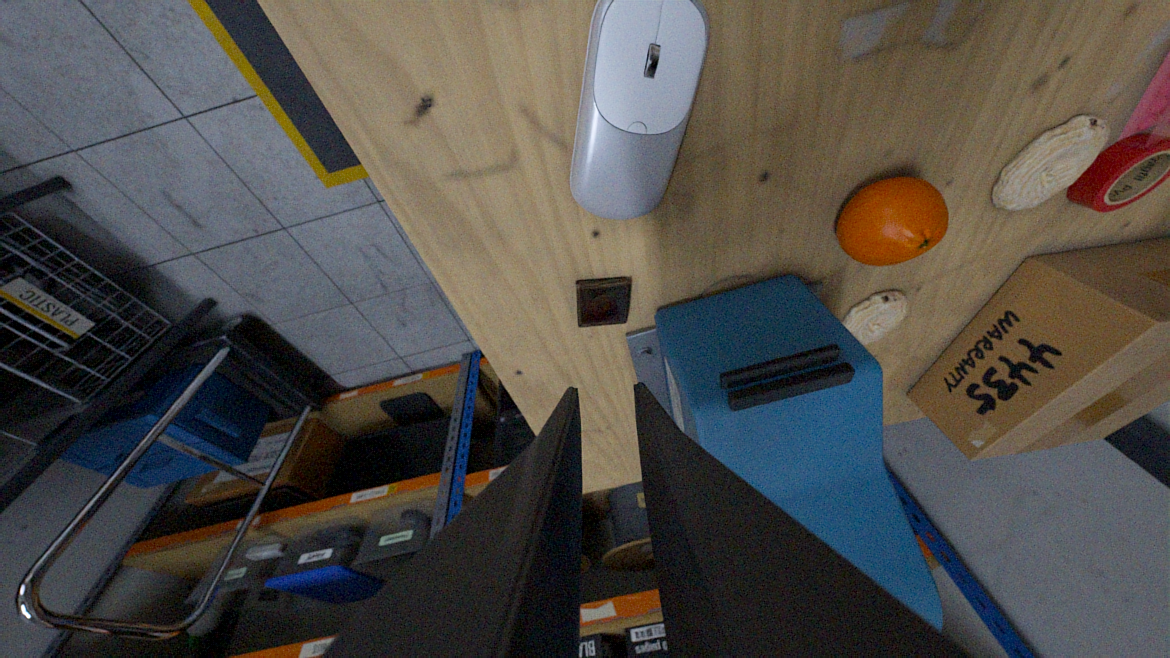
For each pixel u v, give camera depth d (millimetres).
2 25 724
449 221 224
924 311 343
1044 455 542
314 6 153
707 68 187
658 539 75
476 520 54
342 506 1122
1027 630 639
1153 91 225
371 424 1588
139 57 781
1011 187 248
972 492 678
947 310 346
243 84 833
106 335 1231
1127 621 492
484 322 283
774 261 278
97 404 871
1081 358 285
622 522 1089
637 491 1125
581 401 370
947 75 204
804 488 238
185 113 855
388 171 201
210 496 1326
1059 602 573
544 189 218
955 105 216
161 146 893
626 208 214
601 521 1388
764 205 245
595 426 406
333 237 1102
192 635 1166
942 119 220
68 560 1087
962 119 222
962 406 380
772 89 197
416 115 184
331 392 1561
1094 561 512
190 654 1300
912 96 209
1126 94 225
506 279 258
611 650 895
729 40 180
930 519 800
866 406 219
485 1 159
